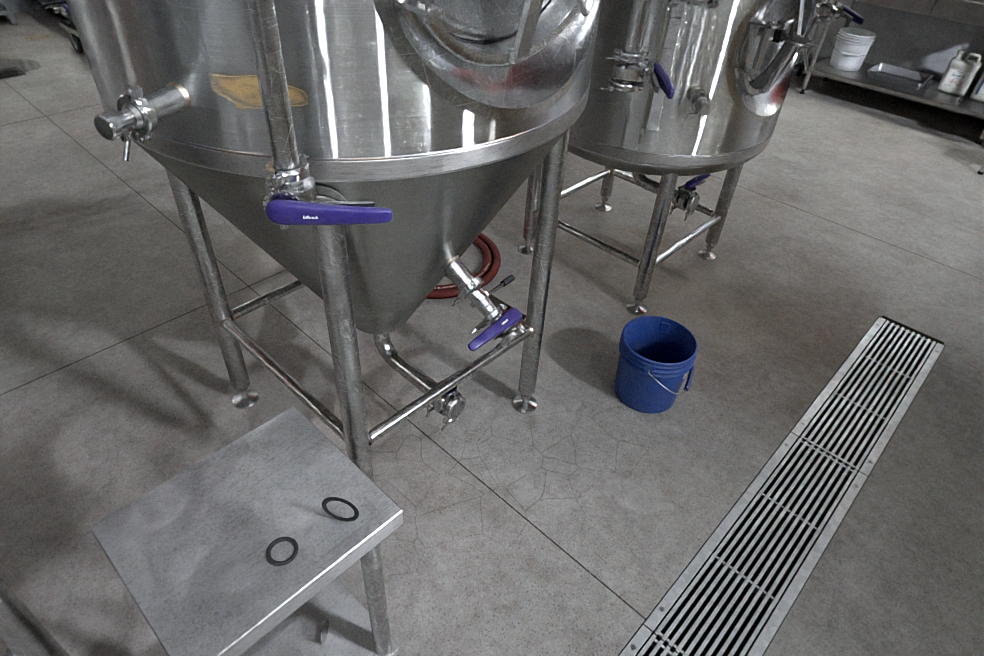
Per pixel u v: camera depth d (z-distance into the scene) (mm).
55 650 1235
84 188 3309
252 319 2549
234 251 2921
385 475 1990
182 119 1052
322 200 1128
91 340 2408
